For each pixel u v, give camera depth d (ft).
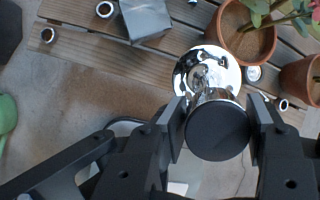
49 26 1.117
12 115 2.683
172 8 1.212
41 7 1.083
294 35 1.377
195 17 1.243
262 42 1.034
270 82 1.408
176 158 0.279
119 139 0.259
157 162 0.185
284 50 1.383
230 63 0.551
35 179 0.167
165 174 0.243
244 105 1.404
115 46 1.206
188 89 0.608
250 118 0.268
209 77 0.511
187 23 1.249
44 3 1.082
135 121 3.037
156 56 1.253
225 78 0.569
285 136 0.169
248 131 0.250
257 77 1.245
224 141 0.263
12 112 2.685
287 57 1.398
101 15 1.083
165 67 1.273
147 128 0.233
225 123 0.254
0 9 2.018
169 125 0.252
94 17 1.154
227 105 0.244
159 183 0.183
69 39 1.154
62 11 1.113
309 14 0.653
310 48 1.425
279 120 0.228
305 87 1.061
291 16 0.702
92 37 1.175
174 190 2.378
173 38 1.248
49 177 0.170
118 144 0.247
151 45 1.237
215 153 0.273
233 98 0.274
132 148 0.204
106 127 3.000
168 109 0.298
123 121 2.949
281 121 0.225
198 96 0.304
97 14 1.153
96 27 1.167
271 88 1.418
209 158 0.278
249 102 0.277
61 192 0.181
